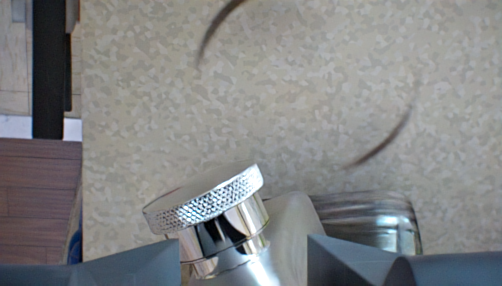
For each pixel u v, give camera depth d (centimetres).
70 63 68.6
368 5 41.6
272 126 44.5
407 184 46.3
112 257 15.8
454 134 45.0
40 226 157.9
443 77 43.5
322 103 44.0
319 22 42.0
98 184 45.8
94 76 42.9
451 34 42.4
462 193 46.7
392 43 42.6
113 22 41.6
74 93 145.8
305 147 45.1
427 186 46.4
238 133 44.6
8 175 152.8
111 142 44.6
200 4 41.4
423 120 44.6
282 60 42.8
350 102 44.0
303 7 41.6
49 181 153.6
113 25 41.7
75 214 116.0
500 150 45.5
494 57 43.1
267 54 42.6
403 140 45.1
